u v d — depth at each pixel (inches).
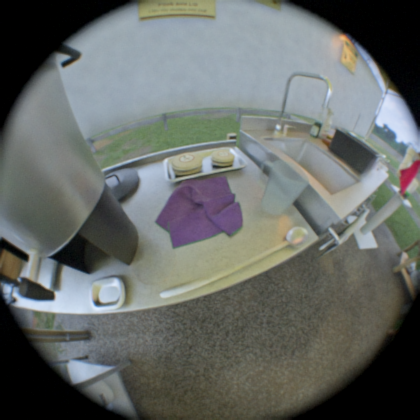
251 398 12.91
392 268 27.18
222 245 13.45
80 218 5.83
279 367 18.78
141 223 15.19
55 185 3.93
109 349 20.63
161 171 22.02
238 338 26.49
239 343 25.49
